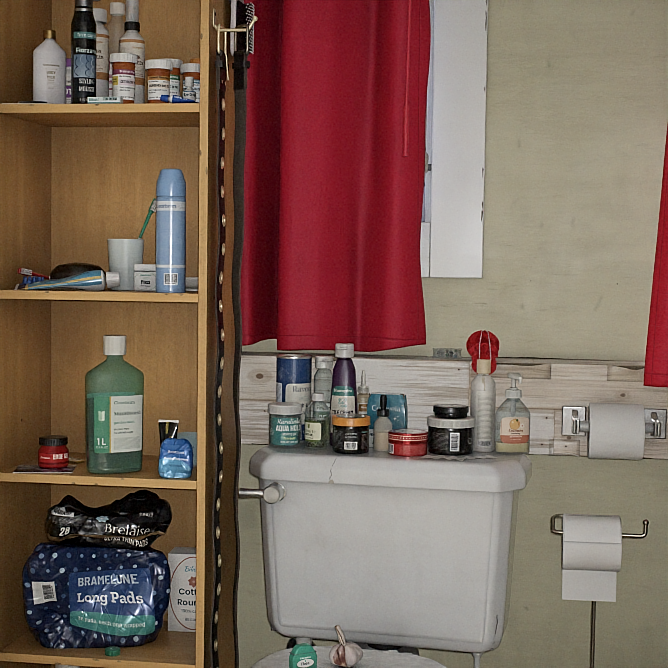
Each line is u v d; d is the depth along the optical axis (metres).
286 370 2.550
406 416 2.501
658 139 2.623
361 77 2.647
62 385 2.680
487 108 2.672
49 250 2.659
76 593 2.470
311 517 2.422
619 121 2.633
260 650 2.811
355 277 2.667
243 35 2.436
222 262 2.381
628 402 2.563
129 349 2.654
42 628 2.466
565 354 2.675
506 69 2.662
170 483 2.374
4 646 2.474
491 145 2.675
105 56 2.458
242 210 2.347
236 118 2.358
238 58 2.343
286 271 2.621
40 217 2.606
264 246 2.686
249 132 2.630
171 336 2.638
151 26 2.609
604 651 2.697
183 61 2.603
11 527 2.494
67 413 2.682
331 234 2.630
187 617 2.592
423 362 2.621
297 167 2.608
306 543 2.430
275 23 2.676
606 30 2.627
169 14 2.602
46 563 2.418
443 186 2.675
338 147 2.629
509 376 2.451
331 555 2.420
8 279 2.453
